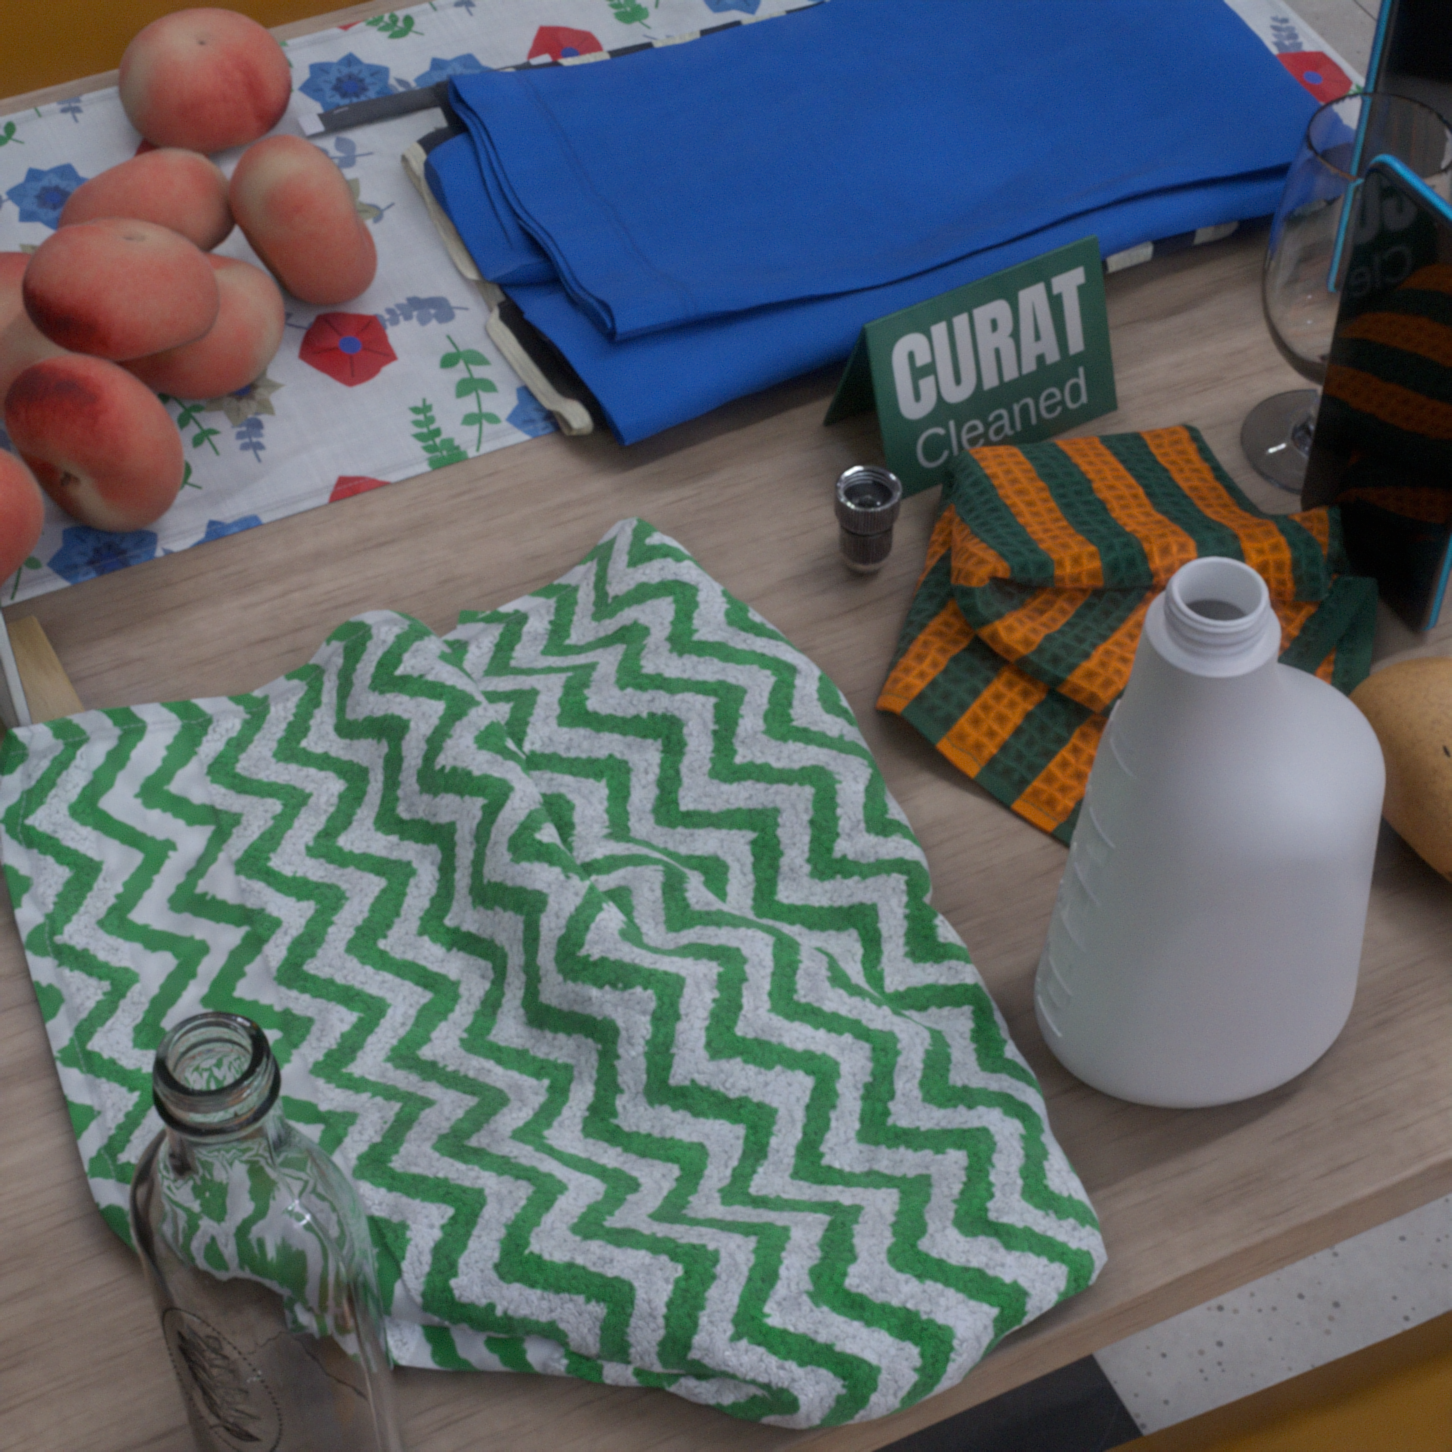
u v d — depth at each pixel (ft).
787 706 3.095
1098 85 3.834
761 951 2.841
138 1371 2.667
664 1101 2.767
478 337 3.629
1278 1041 2.762
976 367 3.413
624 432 3.424
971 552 3.158
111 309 3.257
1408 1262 5.527
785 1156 2.727
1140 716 2.510
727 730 3.069
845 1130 2.739
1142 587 3.209
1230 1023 2.717
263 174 3.504
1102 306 3.469
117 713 3.108
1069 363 3.478
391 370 3.587
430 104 3.933
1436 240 2.968
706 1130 2.748
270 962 2.936
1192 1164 2.818
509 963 2.886
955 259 3.589
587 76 3.888
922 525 3.409
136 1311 2.709
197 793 3.112
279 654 3.269
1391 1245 5.552
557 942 2.827
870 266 3.579
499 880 2.907
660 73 3.906
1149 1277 2.734
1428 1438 3.651
